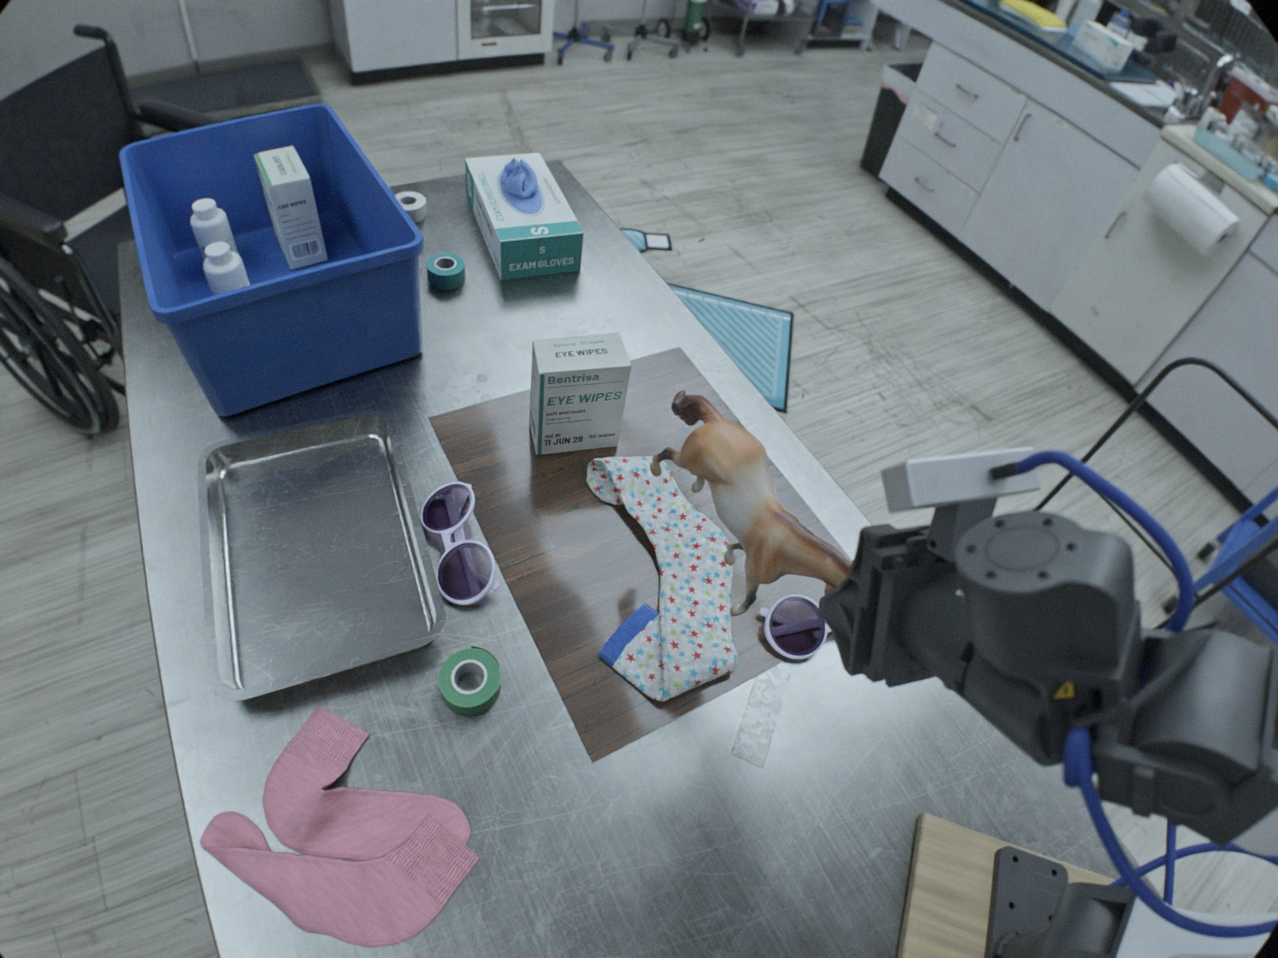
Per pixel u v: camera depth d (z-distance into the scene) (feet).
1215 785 0.762
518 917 1.638
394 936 1.564
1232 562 5.485
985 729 2.107
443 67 11.252
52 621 4.739
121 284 2.867
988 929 1.689
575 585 2.239
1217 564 5.656
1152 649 0.992
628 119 11.029
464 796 1.802
